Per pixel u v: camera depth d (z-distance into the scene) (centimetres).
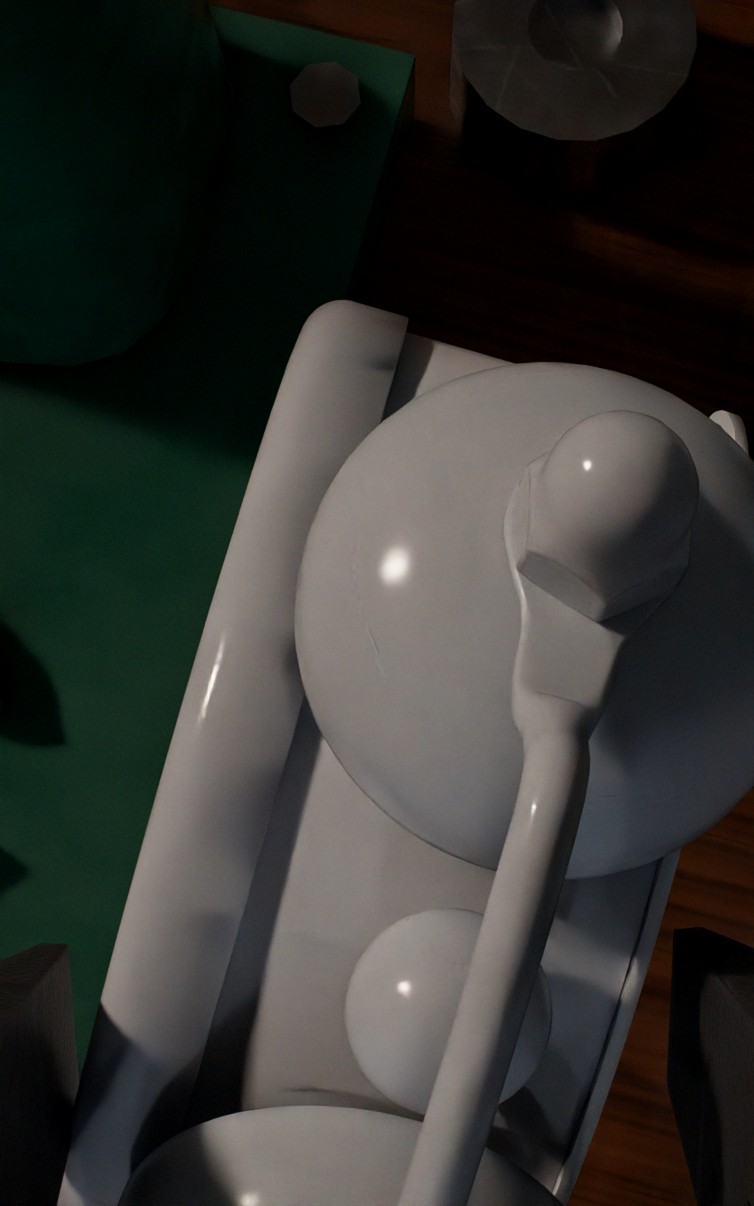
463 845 12.8
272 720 13.5
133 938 13.6
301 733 13.6
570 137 37.1
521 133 37.3
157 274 35.2
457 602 12.4
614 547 11.7
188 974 13.6
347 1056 13.8
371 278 39.0
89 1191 14.5
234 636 13.6
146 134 32.8
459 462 12.7
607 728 12.4
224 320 36.6
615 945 13.6
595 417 11.9
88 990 34.7
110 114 31.5
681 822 12.7
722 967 13.4
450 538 12.5
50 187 31.7
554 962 13.6
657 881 13.5
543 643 12.2
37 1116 13.6
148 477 36.1
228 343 36.5
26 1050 13.3
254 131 37.1
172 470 36.1
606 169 38.3
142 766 35.3
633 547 11.7
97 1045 13.9
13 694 35.5
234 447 36.2
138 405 36.3
